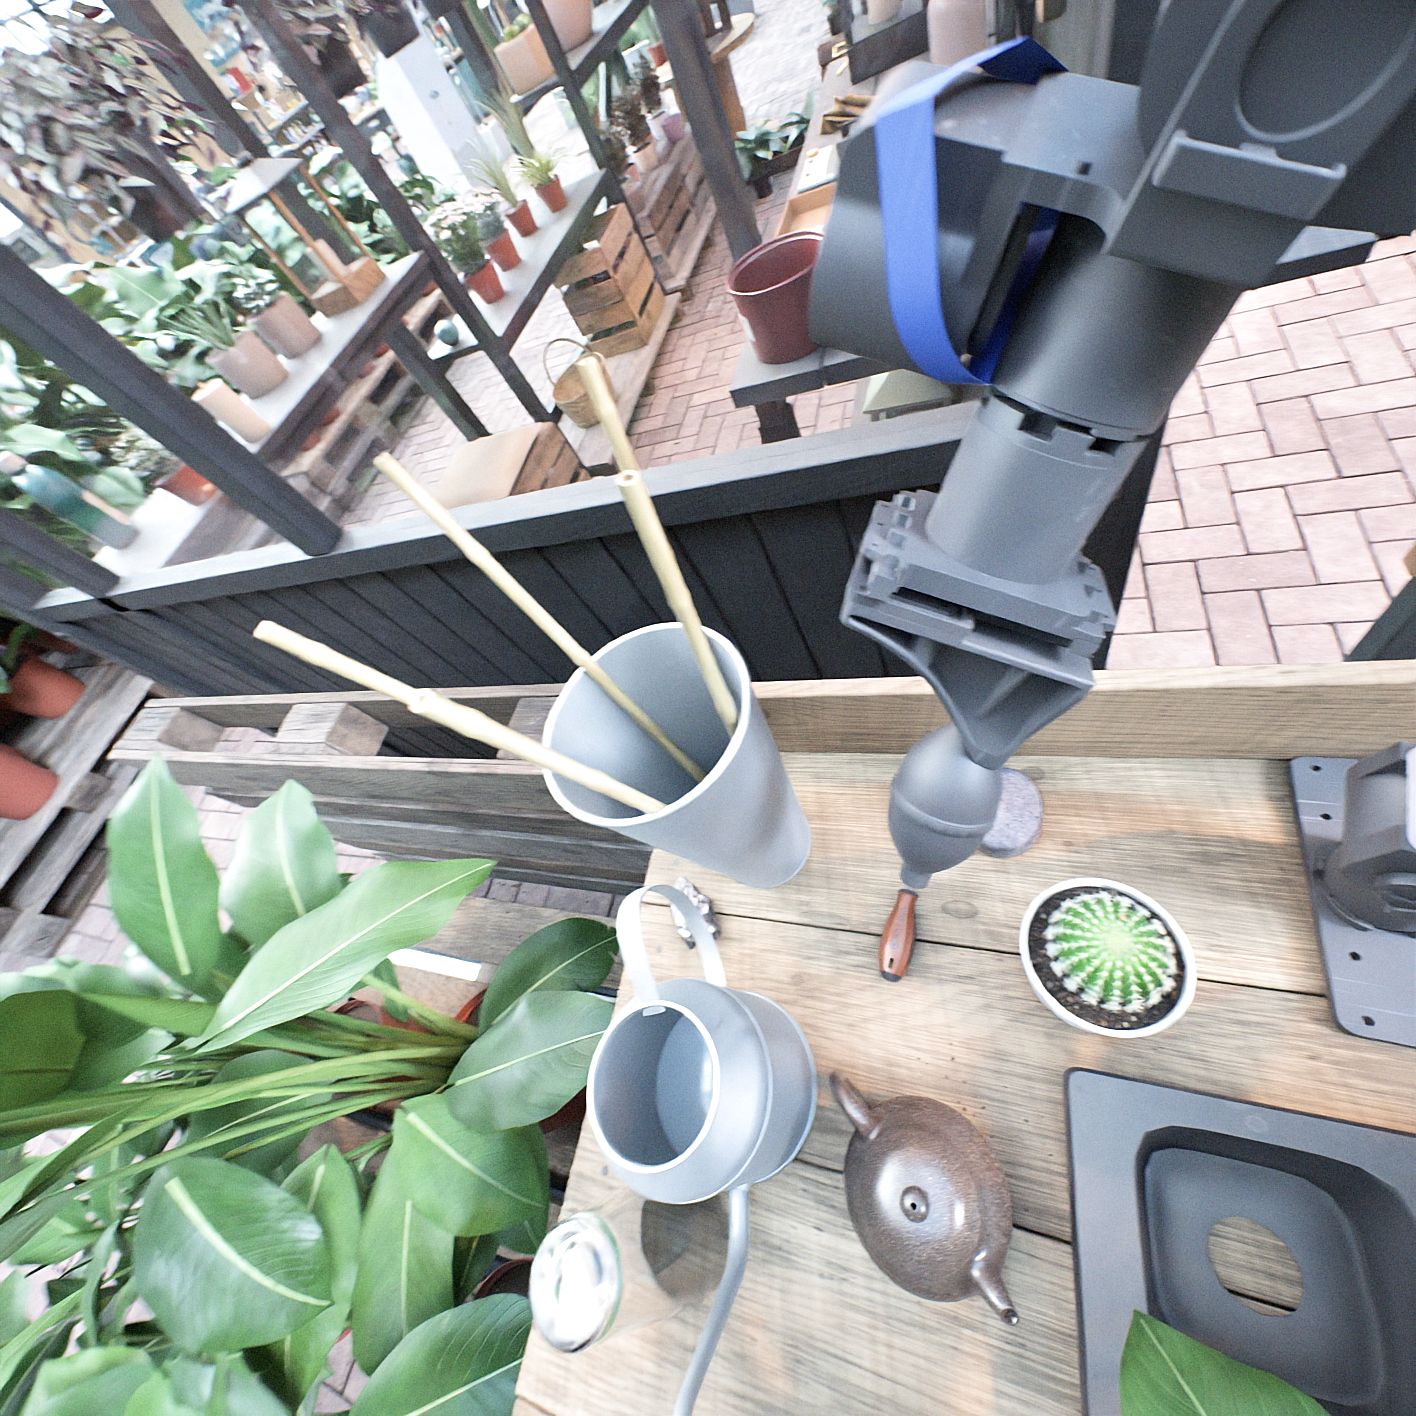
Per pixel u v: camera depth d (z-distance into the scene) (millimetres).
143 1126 533
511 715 934
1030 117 156
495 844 1253
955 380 203
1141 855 487
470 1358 626
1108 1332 331
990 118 157
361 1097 819
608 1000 1355
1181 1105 366
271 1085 729
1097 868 493
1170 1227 377
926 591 227
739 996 452
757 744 394
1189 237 135
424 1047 869
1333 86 110
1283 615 1308
